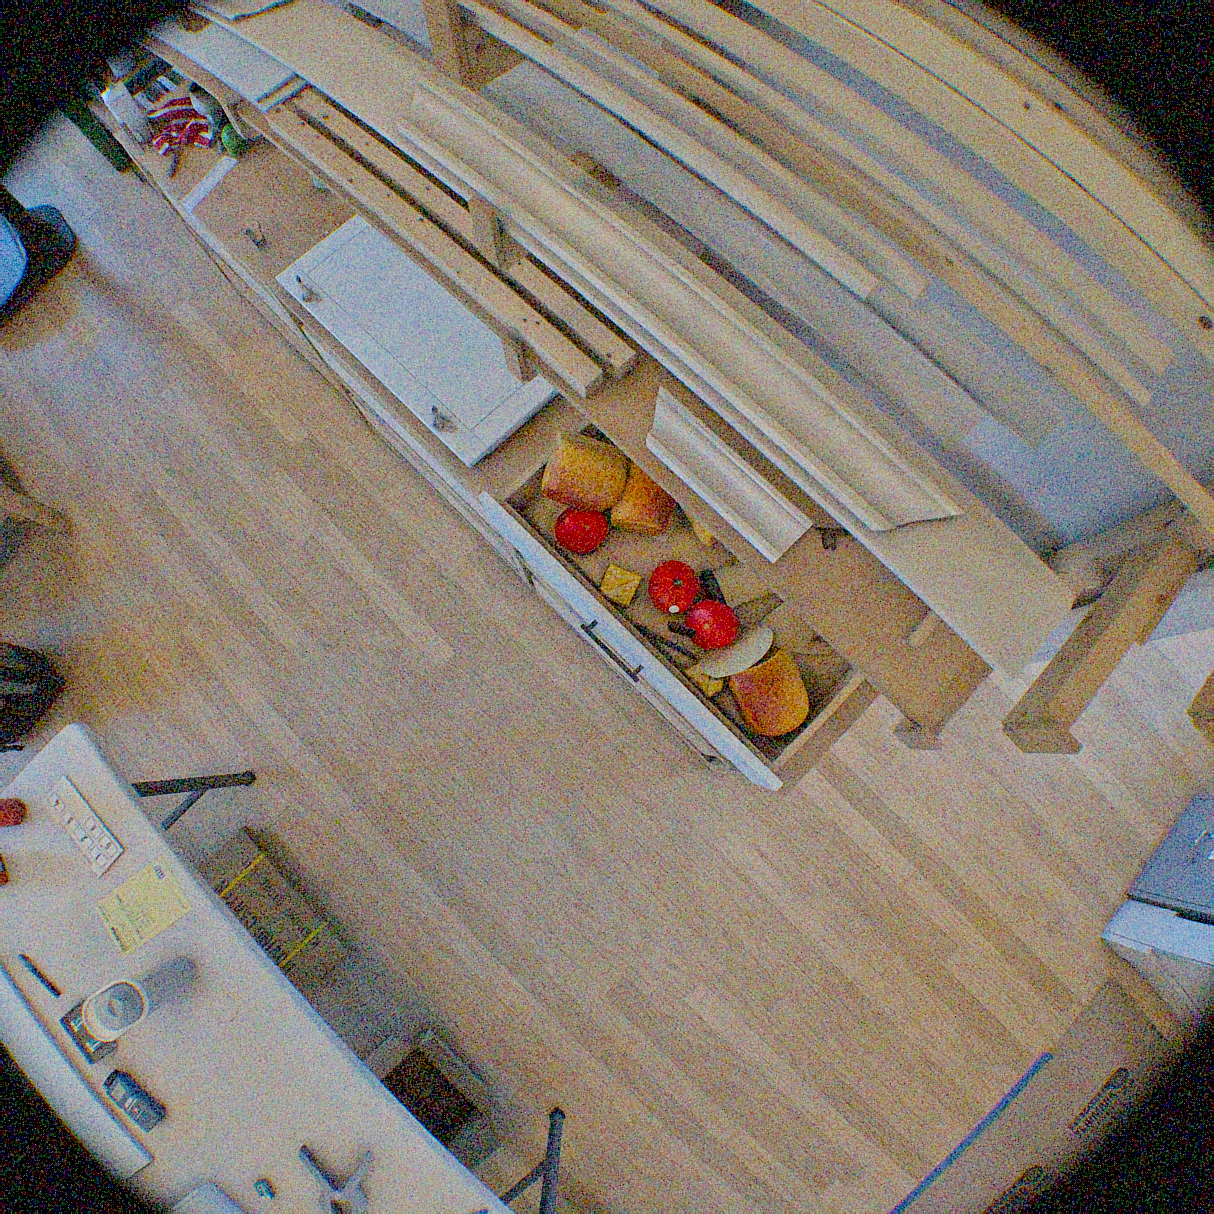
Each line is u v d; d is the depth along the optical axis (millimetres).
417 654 2170
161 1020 1259
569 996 1967
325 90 794
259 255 1510
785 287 721
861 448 668
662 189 748
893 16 418
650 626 1311
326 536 2249
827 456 672
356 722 2129
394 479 2286
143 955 1285
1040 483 938
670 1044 1936
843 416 675
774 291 724
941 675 910
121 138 1611
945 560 658
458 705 2137
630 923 2007
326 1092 1235
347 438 2317
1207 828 1876
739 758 1181
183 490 2288
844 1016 1944
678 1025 1947
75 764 1362
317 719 2132
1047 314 432
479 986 1974
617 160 758
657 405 978
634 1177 1856
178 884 1314
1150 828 2034
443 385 1393
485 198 745
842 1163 1852
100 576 2231
